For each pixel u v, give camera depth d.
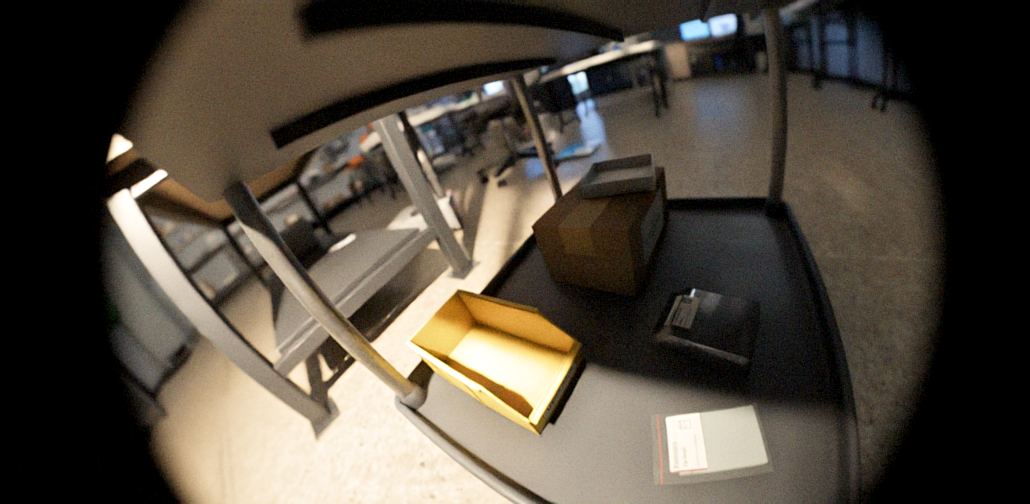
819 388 0.150
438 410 0.298
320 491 0.346
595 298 0.372
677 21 0.261
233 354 0.353
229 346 0.348
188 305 0.286
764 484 0.121
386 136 0.633
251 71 0.055
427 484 0.340
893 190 0.383
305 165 1.191
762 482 0.123
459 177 2.490
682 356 0.249
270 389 0.408
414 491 0.332
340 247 1.021
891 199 0.370
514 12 0.117
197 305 0.301
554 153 1.869
